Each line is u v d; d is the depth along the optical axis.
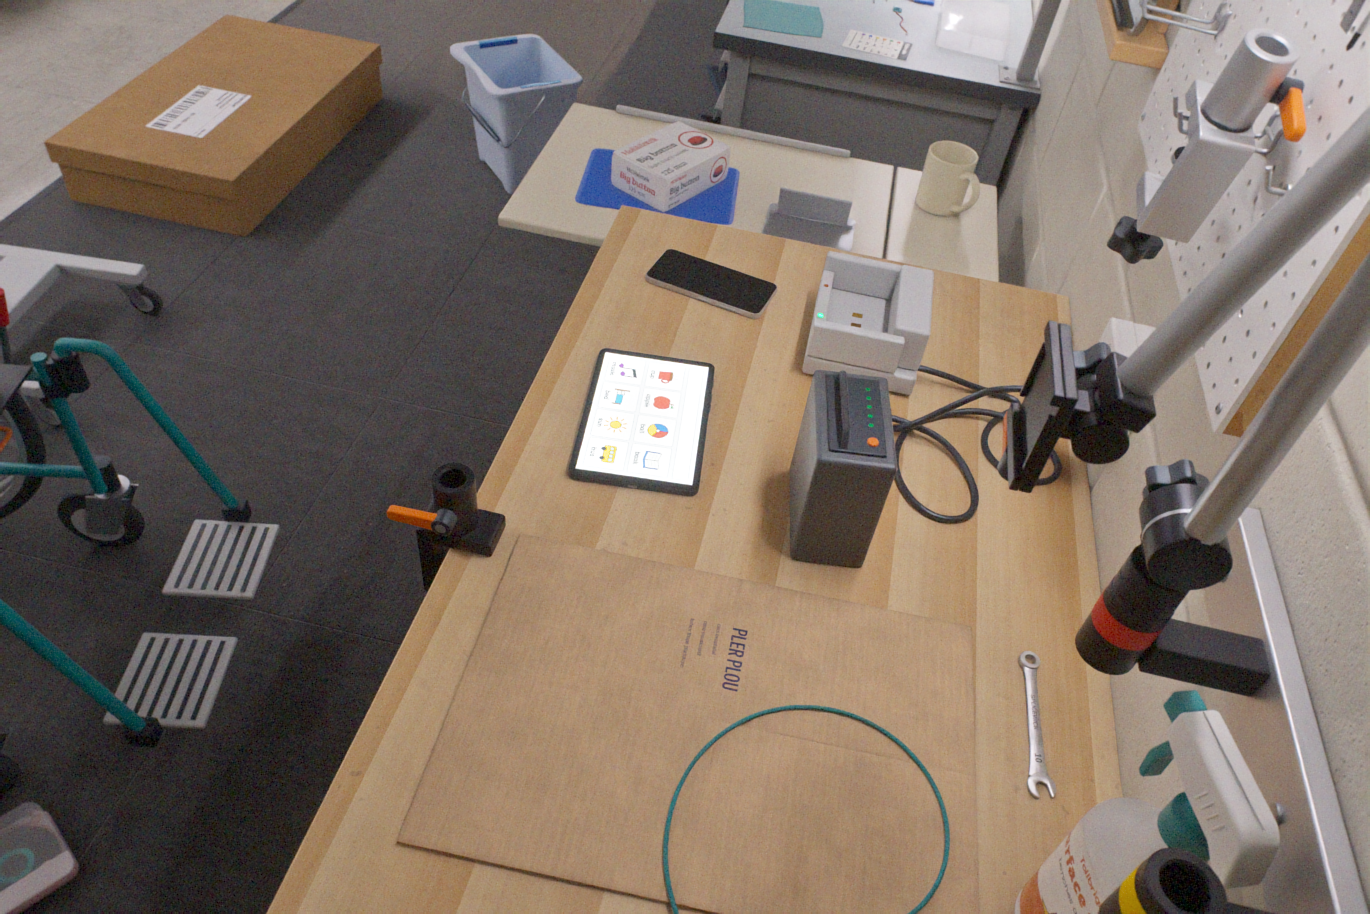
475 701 0.800
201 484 2.061
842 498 0.875
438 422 2.258
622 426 1.033
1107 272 1.161
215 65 2.952
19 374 1.560
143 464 2.082
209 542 1.778
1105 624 0.597
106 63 3.245
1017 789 0.800
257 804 1.611
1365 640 0.545
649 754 0.784
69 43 3.313
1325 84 0.680
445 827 0.727
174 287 2.492
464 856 0.714
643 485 0.980
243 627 1.836
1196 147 0.712
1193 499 0.544
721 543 0.948
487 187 2.965
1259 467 0.483
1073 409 0.484
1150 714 0.790
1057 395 0.480
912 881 0.735
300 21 3.608
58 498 1.997
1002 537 0.991
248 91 2.865
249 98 2.837
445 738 0.775
